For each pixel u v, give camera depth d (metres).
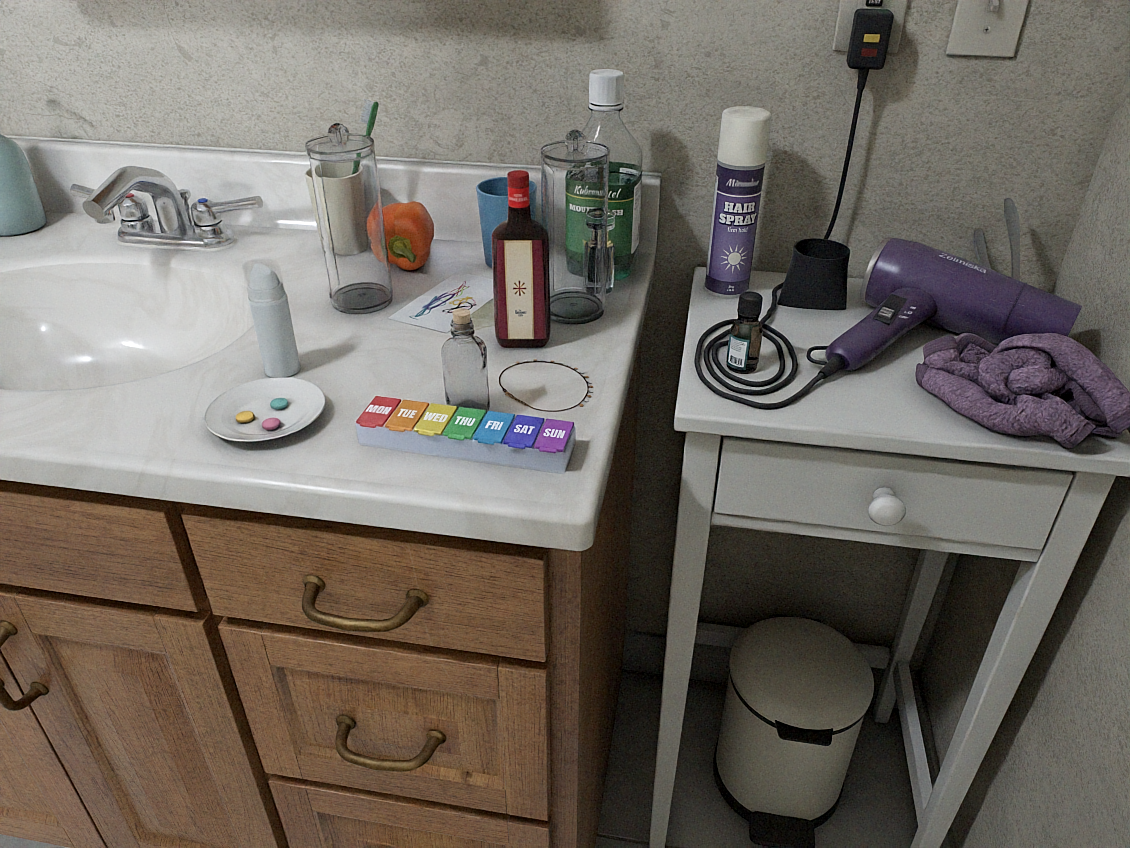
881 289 0.949
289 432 0.729
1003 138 0.965
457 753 0.866
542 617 0.731
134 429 0.755
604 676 1.117
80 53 1.102
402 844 0.988
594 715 1.018
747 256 1.001
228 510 0.745
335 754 0.912
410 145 1.092
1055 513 0.816
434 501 0.672
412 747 0.875
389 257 1.018
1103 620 0.843
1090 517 0.814
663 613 1.475
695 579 0.947
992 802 1.072
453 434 0.705
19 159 1.100
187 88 1.102
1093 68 0.911
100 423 0.763
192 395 0.802
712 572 1.403
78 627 0.860
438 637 0.770
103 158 1.154
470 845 0.970
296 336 0.899
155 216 1.182
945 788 1.072
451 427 0.714
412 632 0.773
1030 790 0.967
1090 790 0.834
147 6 1.053
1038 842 0.933
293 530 0.726
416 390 0.811
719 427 0.812
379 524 0.692
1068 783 0.880
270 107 1.097
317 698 0.859
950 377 0.818
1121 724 0.790
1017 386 0.788
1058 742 0.911
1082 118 0.939
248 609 0.796
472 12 0.990
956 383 0.807
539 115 1.042
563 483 0.693
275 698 0.867
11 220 1.115
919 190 1.012
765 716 1.182
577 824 0.938
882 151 0.995
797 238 1.070
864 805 1.343
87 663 0.898
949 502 0.830
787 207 1.051
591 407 0.787
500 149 1.074
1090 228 0.962
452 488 0.687
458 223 1.115
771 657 1.225
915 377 0.872
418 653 0.793
